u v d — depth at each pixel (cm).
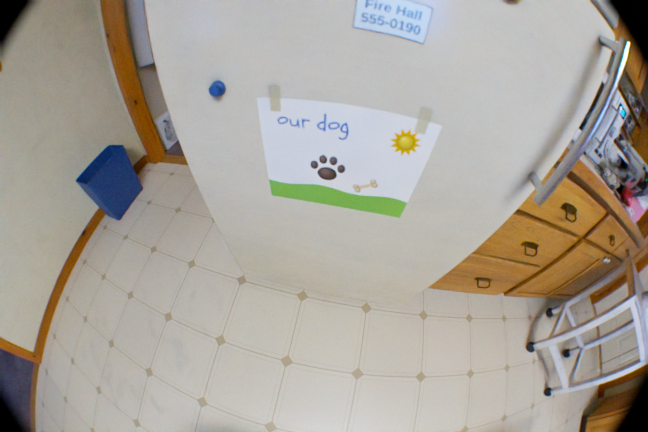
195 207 119.7
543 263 55.9
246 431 54.3
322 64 22.7
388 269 61.3
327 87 25.2
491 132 23.3
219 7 16.6
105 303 73.9
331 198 42.2
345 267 65.2
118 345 63.3
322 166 36.3
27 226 40.7
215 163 40.3
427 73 20.4
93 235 97.2
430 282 63.8
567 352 58.7
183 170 140.2
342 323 87.0
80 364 47.5
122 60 73.6
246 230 59.3
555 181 19.2
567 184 29.5
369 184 37.3
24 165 33.4
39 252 50.4
